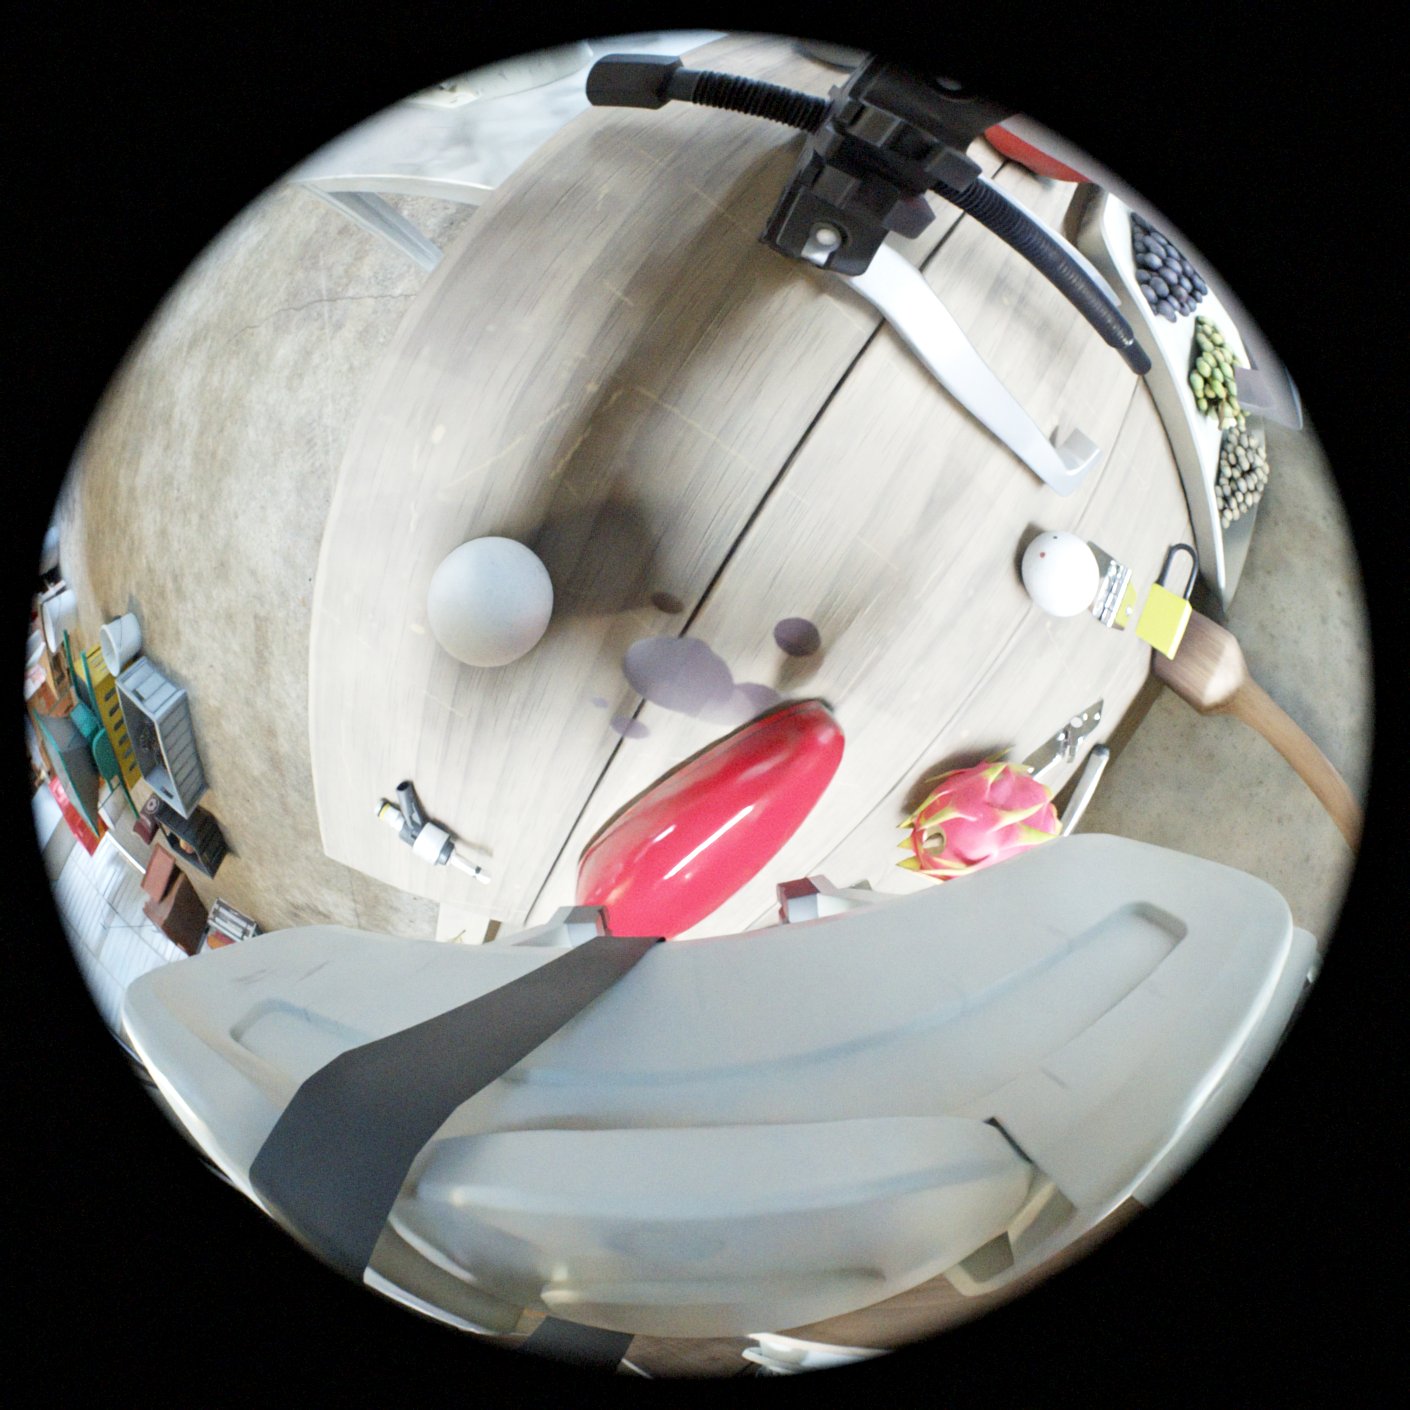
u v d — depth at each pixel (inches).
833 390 4.97
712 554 5.91
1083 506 5.98
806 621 6.68
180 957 44.22
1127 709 10.28
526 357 3.95
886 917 2.51
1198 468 4.18
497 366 3.92
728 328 4.12
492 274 3.06
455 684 6.31
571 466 4.92
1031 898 2.07
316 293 12.93
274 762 39.12
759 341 4.27
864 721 8.04
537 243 2.91
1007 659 7.85
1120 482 5.64
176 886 43.55
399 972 2.06
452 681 6.27
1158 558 6.93
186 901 47.41
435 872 8.72
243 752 37.04
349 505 4.38
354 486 4.26
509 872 8.96
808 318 4.09
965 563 6.49
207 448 16.26
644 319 3.92
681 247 3.30
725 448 5.10
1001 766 7.80
